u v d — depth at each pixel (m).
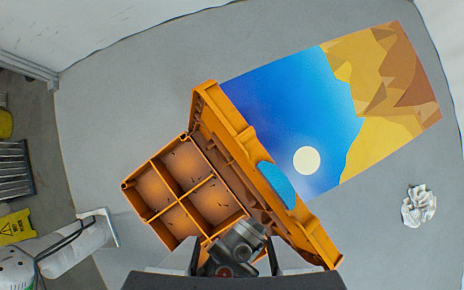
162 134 0.497
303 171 0.485
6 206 1.405
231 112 0.259
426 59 0.474
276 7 0.491
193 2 0.456
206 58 0.495
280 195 0.246
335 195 0.482
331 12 0.486
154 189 0.492
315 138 0.485
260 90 0.490
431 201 0.432
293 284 0.065
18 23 0.269
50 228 1.436
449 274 0.461
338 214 0.481
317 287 0.062
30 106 1.454
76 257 0.346
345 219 0.480
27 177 1.414
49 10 0.289
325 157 0.483
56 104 0.509
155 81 0.499
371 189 0.479
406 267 0.470
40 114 1.448
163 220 0.490
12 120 1.464
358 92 0.482
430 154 0.472
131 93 0.500
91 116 0.504
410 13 0.476
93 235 0.420
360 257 0.477
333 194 0.482
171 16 0.491
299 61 0.487
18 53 0.343
